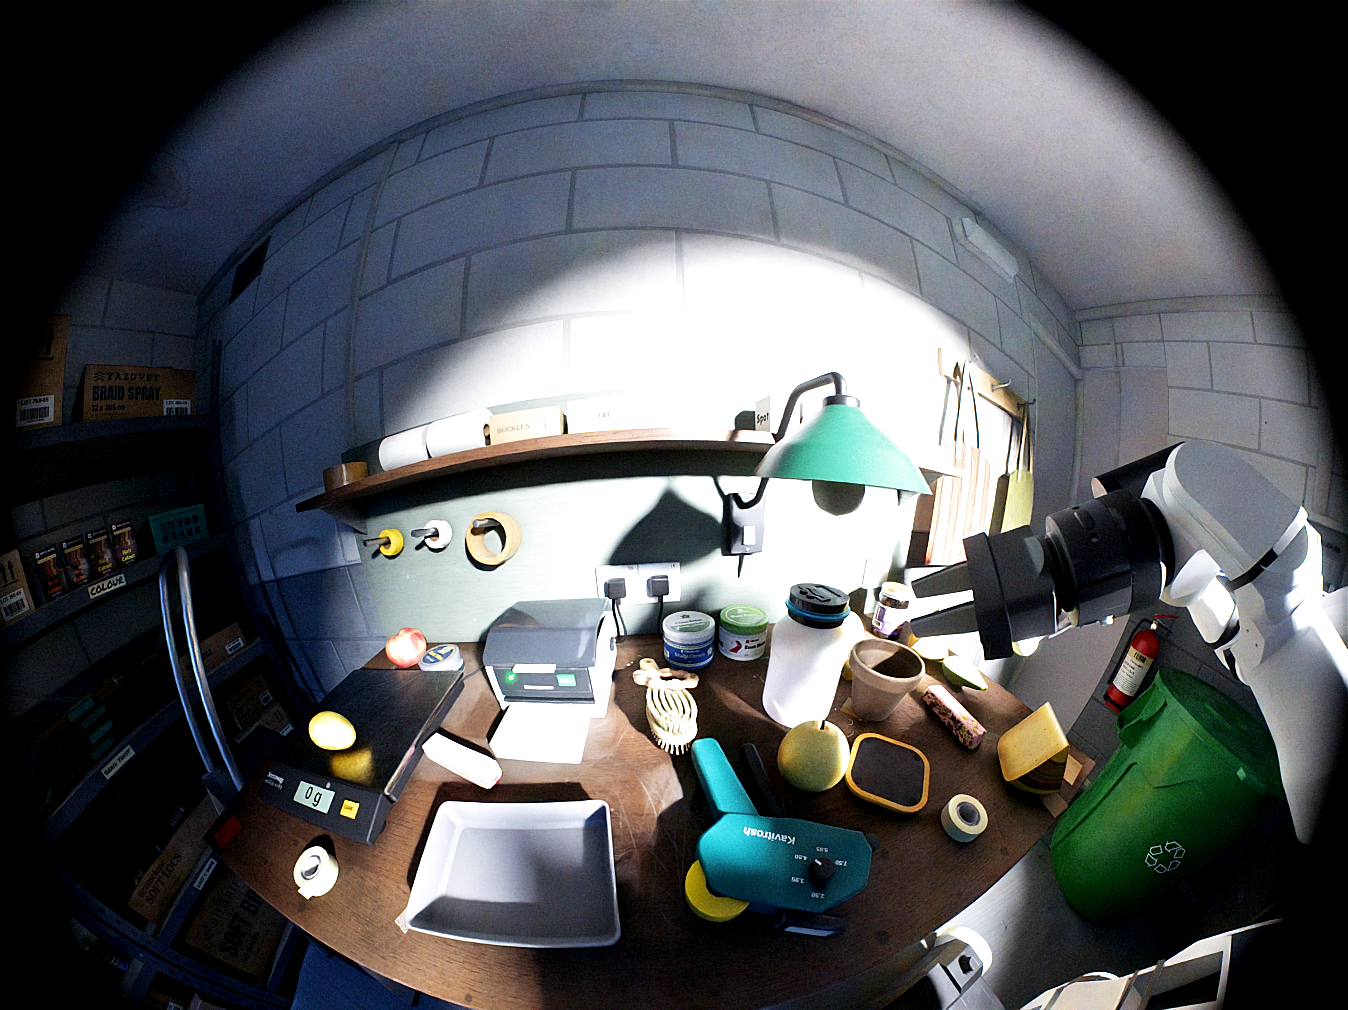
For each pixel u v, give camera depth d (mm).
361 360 353
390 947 91
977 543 174
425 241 264
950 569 200
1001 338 423
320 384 341
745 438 387
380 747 268
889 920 132
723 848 205
